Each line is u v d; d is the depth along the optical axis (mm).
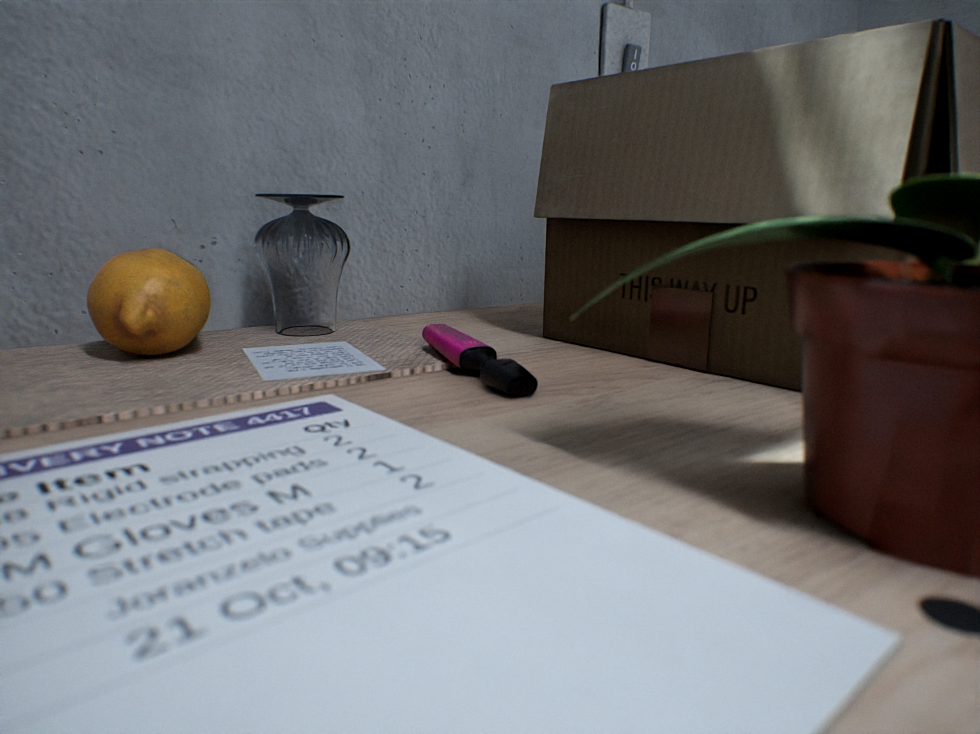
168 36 521
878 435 212
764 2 957
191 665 160
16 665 159
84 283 518
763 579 201
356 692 152
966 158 347
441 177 691
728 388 422
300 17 578
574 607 186
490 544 219
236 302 590
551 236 553
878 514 218
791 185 387
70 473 271
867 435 215
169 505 244
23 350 477
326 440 314
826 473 235
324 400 378
